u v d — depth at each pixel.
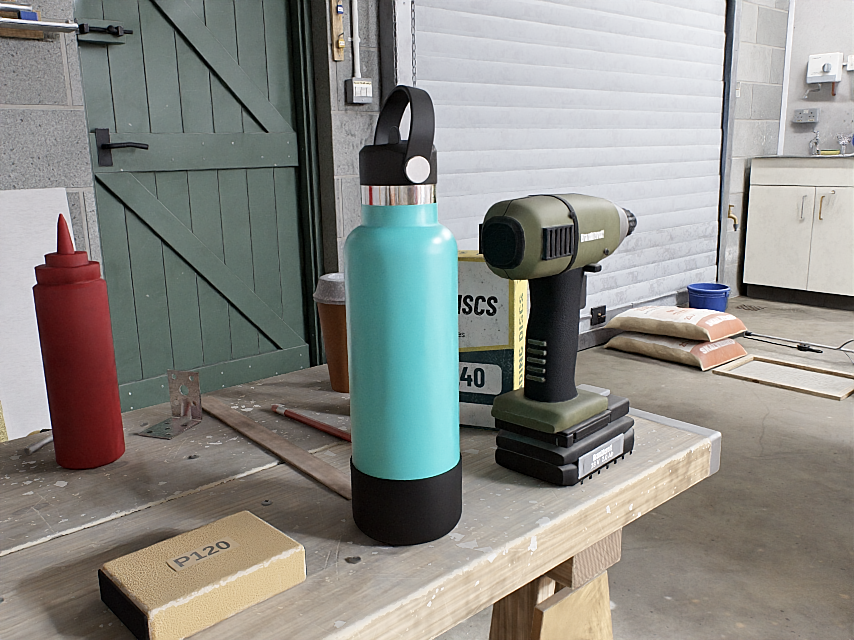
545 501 0.554
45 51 2.033
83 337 0.605
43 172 2.074
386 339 0.459
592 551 0.582
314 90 2.708
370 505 0.489
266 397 0.803
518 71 3.199
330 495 0.571
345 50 2.665
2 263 1.977
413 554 0.486
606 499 0.566
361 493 0.493
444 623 0.463
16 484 0.602
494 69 3.102
